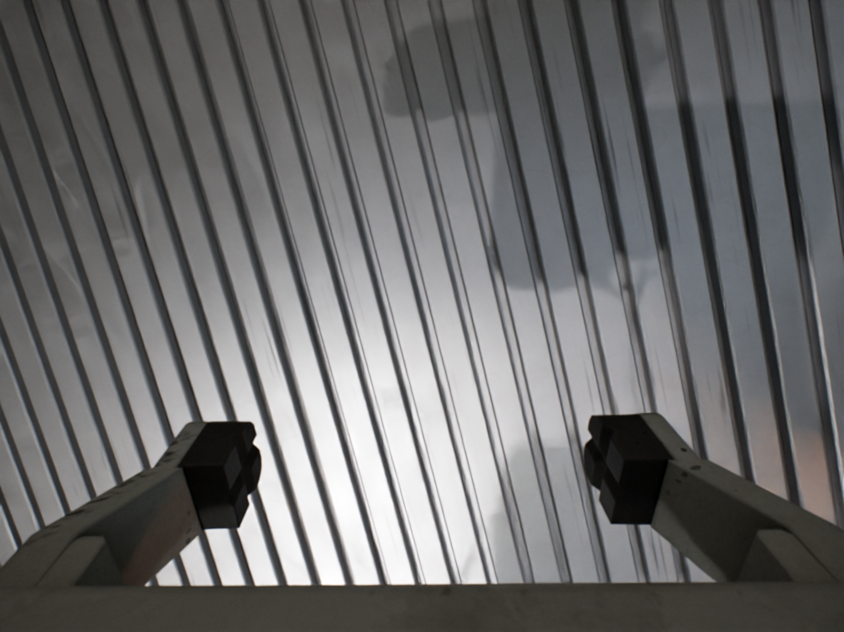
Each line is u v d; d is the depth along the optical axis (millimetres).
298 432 398
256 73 358
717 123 331
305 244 373
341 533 408
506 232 357
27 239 397
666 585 54
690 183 339
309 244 373
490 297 365
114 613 53
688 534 84
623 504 90
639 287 353
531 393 373
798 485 363
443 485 392
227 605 53
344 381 387
